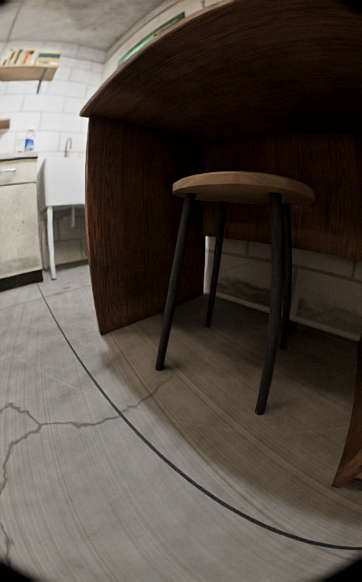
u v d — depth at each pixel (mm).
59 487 173
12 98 854
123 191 589
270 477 209
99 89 318
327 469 184
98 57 1185
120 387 436
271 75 239
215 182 283
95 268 588
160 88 337
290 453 246
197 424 342
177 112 470
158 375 485
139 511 164
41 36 540
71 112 1348
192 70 264
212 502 181
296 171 546
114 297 661
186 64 244
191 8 438
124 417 353
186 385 452
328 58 119
